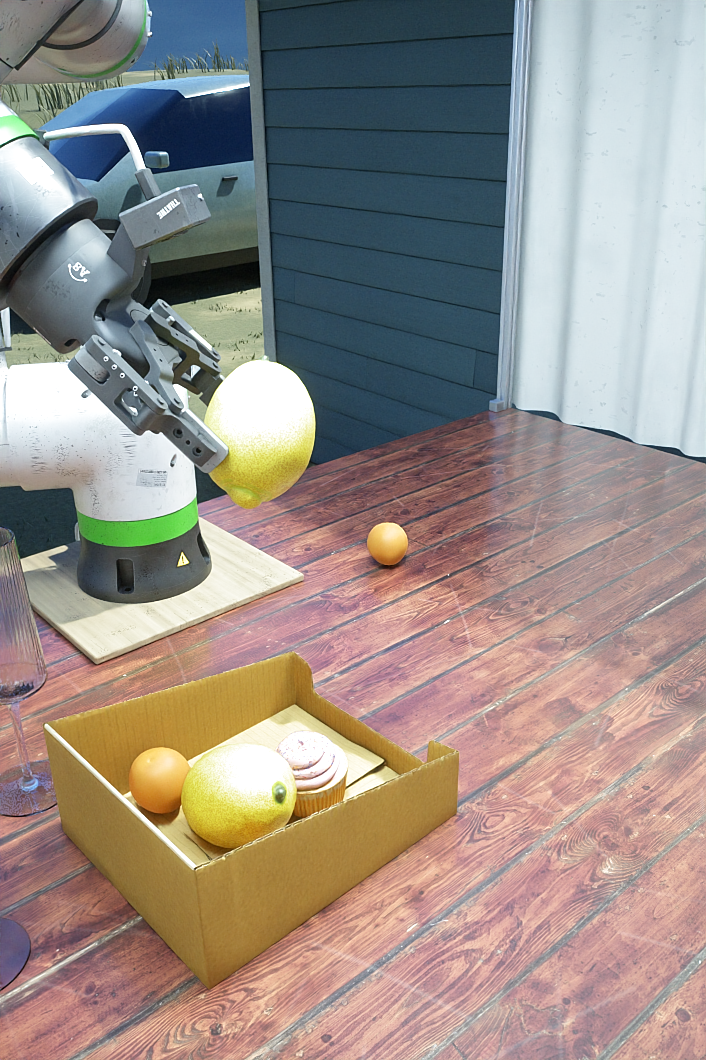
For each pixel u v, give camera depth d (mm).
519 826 735
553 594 1067
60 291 567
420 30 2751
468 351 2976
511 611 1035
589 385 1556
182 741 794
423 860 704
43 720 870
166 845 585
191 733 798
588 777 785
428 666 940
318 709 852
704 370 1395
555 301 1581
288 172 3428
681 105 1299
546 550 1168
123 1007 594
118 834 643
